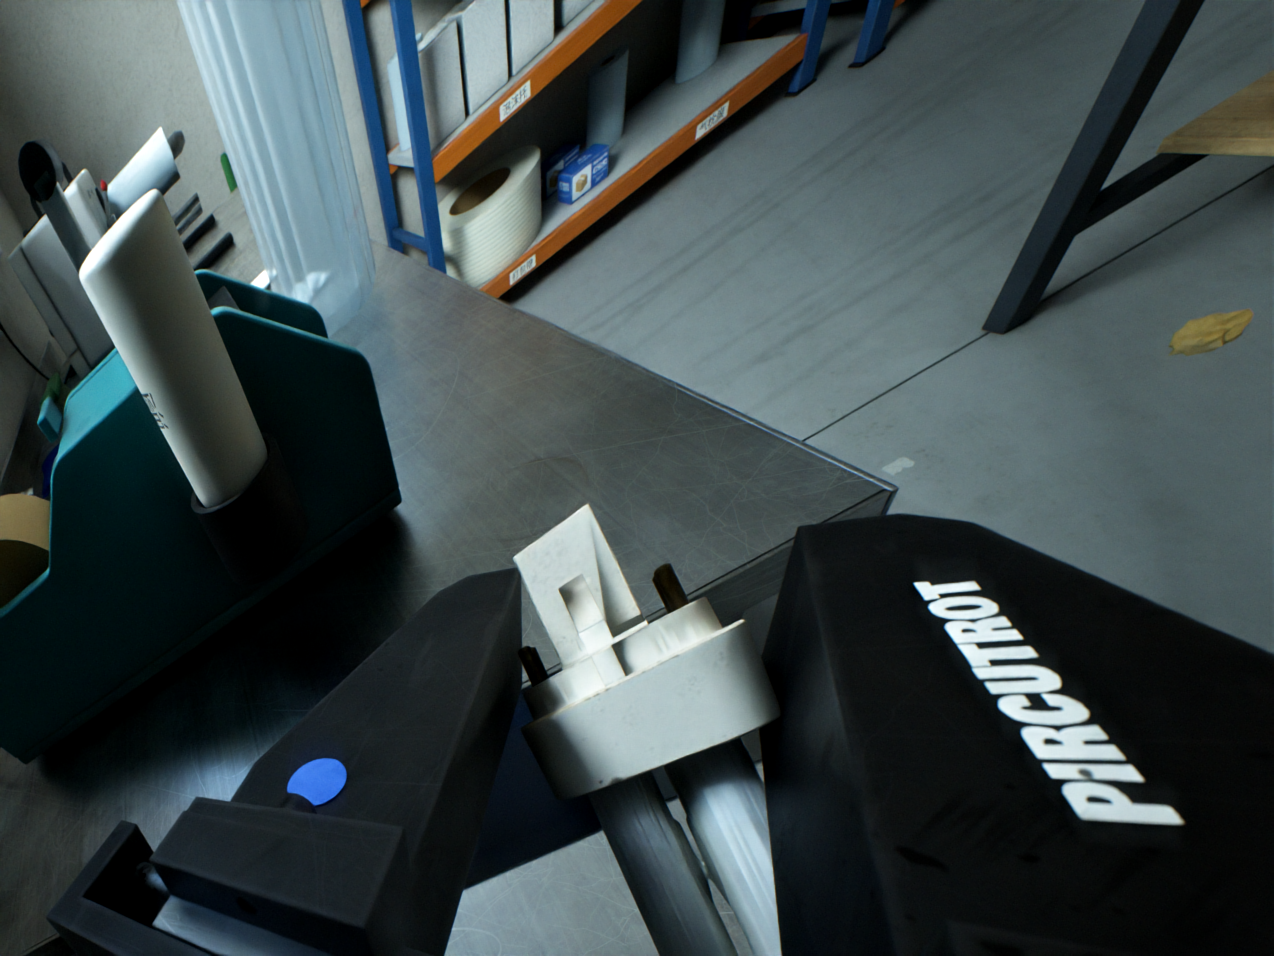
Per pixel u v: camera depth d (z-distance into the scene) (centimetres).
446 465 36.9
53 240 100.7
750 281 131.0
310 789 7.7
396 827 5.7
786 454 24.1
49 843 41.6
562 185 170.8
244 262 94.2
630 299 151.8
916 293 106.5
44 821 43.5
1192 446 74.3
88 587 36.7
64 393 112.3
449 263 178.4
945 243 108.1
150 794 37.6
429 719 7.8
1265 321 76.3
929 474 90.3
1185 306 82.1
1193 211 87.4
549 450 32.2
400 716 8.1
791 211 134.5
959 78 125.5
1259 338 75.8
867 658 5.5
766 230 136.0
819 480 22.7
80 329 110.8
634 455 28.6
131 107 162.7
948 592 5.7
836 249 121.8
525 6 138.9
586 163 163.8
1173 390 78.2
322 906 5.3
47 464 98.0
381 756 7.6
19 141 163.8
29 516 38.6
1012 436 86.4
